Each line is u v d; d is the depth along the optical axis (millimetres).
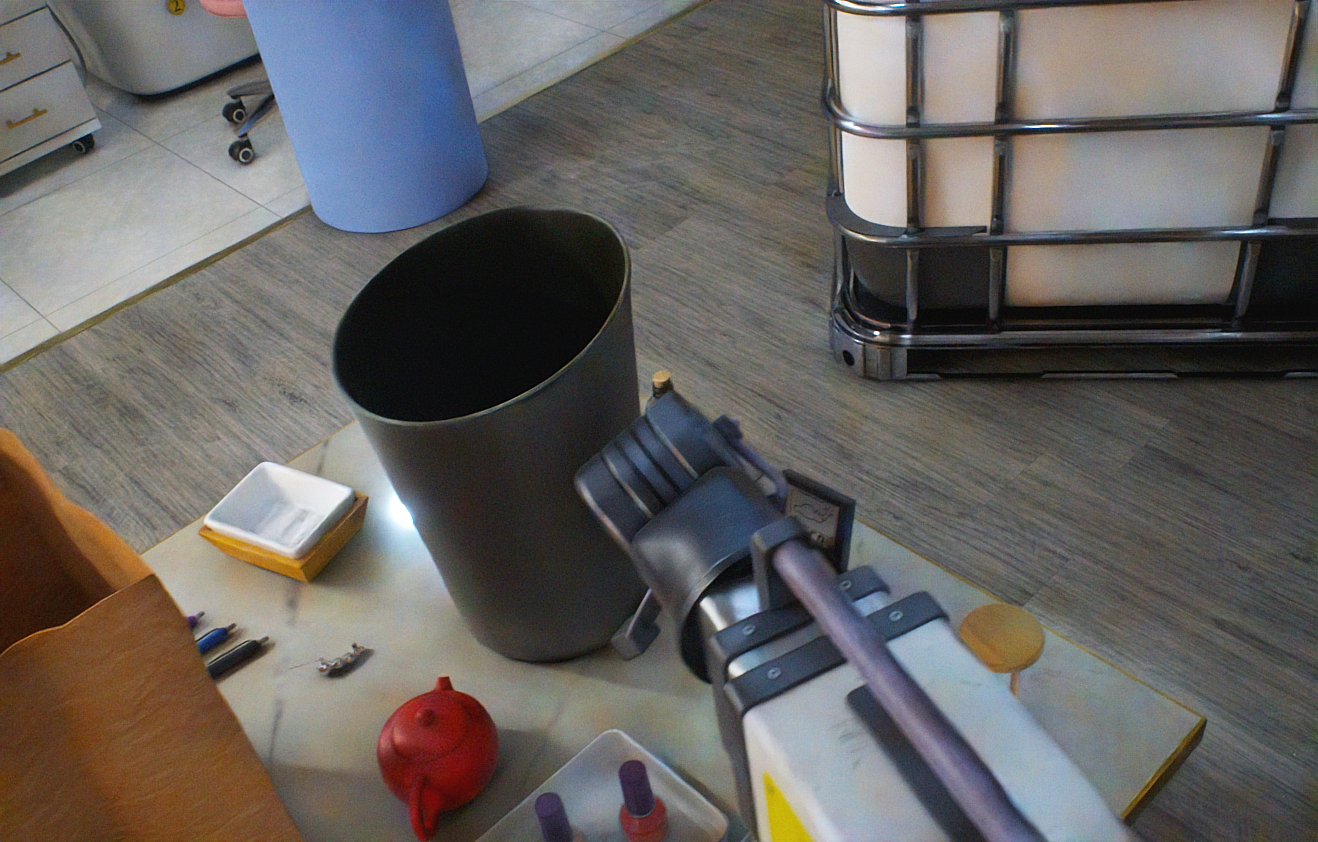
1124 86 2061
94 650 674
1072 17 2001
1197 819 1732
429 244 1001
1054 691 972
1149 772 911
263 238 3219
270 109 3539
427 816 938
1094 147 2137
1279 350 2427
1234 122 2036
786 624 527
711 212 3049
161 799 740
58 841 702
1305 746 1794
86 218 3415
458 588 1000
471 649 1075
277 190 3401
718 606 552
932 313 2486
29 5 3406
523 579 962
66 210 3464
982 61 2069
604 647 1059
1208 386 2376
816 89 3453
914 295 2355
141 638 683
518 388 1101
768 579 521
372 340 966
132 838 753
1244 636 1946
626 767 875
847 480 2307
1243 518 2123
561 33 3936
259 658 1097
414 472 874
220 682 1082
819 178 3104
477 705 967
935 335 2396
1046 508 2195
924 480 2283
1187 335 2310
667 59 3706
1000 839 408
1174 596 2020
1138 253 2254
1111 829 434
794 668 499
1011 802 414
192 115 3820
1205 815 1735
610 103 3541
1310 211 2154
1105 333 2338
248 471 2536
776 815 496
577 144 3386
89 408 2763
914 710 445
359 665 1077
